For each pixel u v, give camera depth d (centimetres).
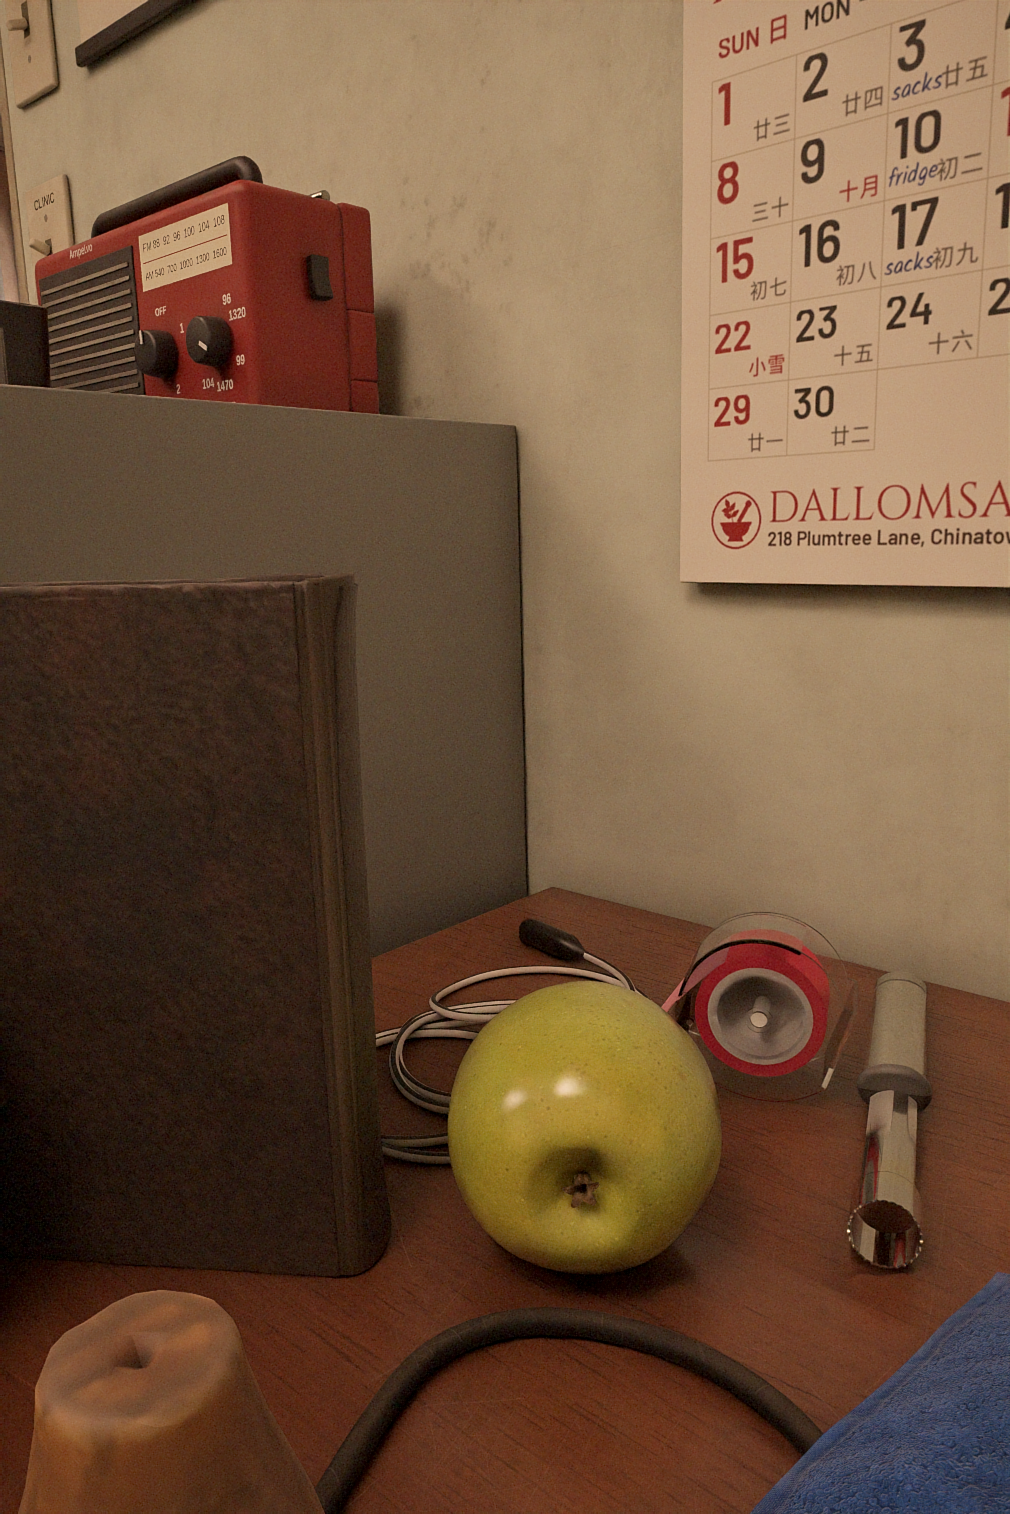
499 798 64.7
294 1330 29.5
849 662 51.4
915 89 44.0
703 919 59.6
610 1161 28.4
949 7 42.6
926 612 48.5
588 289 57.4
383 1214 32.6
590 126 55.6
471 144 60.8
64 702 28.7
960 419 45.1
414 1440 25.8
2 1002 30.8
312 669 27.7
